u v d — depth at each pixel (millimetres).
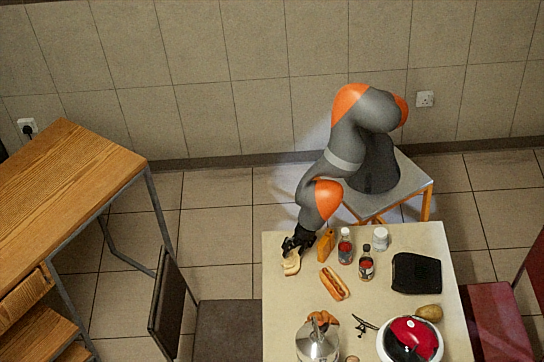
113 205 4117
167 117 3946
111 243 3810
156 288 2647
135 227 3994
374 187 3003
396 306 2660
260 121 3978
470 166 4106
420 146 4139
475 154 4166
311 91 3824
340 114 2412
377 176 2976
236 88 3801
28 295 2685
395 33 3557
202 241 3891
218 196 4101
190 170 4250
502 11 3471
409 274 2692
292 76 3747
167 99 3851
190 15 3463
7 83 3755
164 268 2749
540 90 3842
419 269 2710
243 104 3884
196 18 3476
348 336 2592
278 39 3573
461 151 4175
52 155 3005
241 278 3709
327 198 2553
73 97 3831
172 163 4213
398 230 2896
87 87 3782
